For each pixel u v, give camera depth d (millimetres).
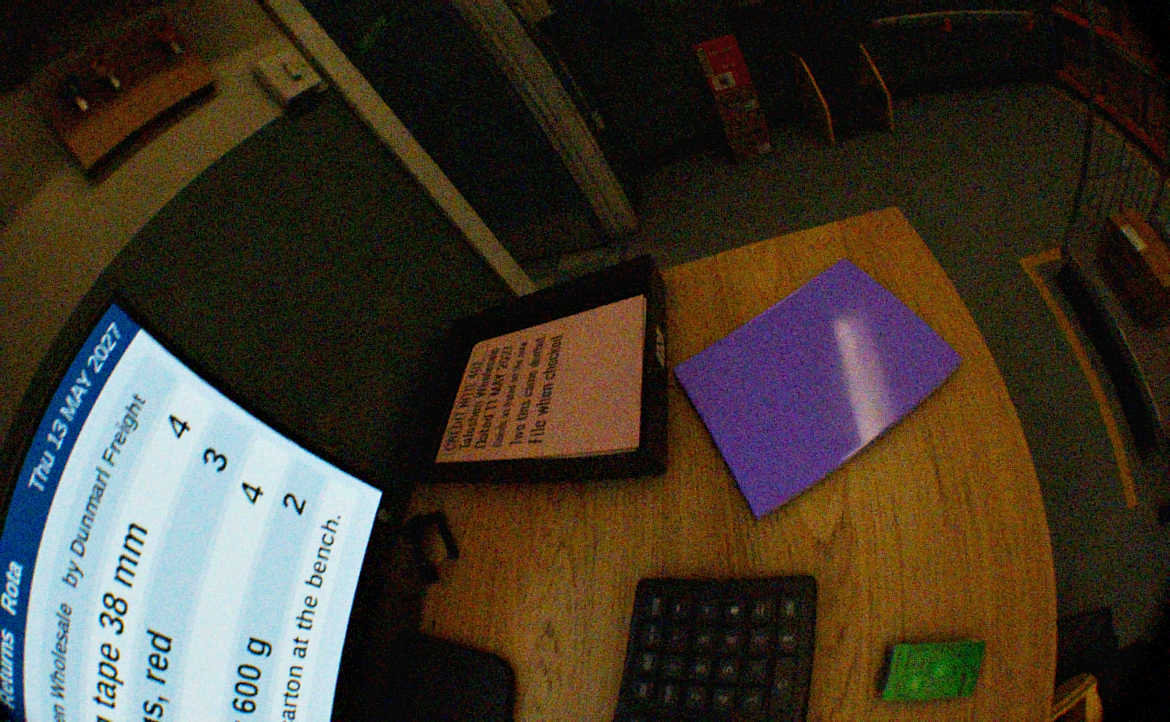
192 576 141
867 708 116
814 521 226
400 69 1400
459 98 1470
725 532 260
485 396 503
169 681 87
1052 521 303
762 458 271
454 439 482
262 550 195
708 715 164
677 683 186
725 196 1697
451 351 579
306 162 428
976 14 639
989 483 148
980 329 683
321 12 1159
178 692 87
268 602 181
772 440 275
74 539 75
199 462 176
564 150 1612
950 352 212
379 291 516
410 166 594
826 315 308
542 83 1372
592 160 1632
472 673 263
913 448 206
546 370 471
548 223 1972
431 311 600
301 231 415
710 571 247
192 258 283
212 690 110
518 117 1472
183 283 272
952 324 229
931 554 155
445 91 1455
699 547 264
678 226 1745
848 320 291
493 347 563
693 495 294
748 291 390
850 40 1223
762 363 321
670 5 1442
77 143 130
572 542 324
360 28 1227
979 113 978
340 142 483
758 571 227
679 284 455
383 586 400
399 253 562
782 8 1285
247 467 207
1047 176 604
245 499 198
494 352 554
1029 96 737
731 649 186
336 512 261
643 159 2219
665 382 370
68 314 149
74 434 96
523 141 1576
